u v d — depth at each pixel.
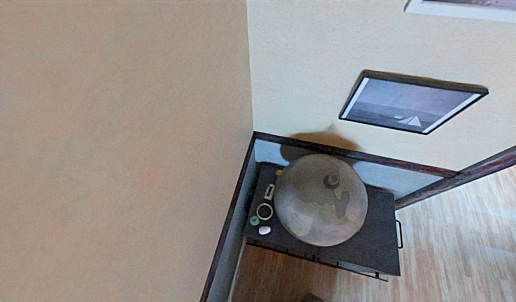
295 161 0.894
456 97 0.589
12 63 0.130
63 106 0.161
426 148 0.835
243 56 0.594
